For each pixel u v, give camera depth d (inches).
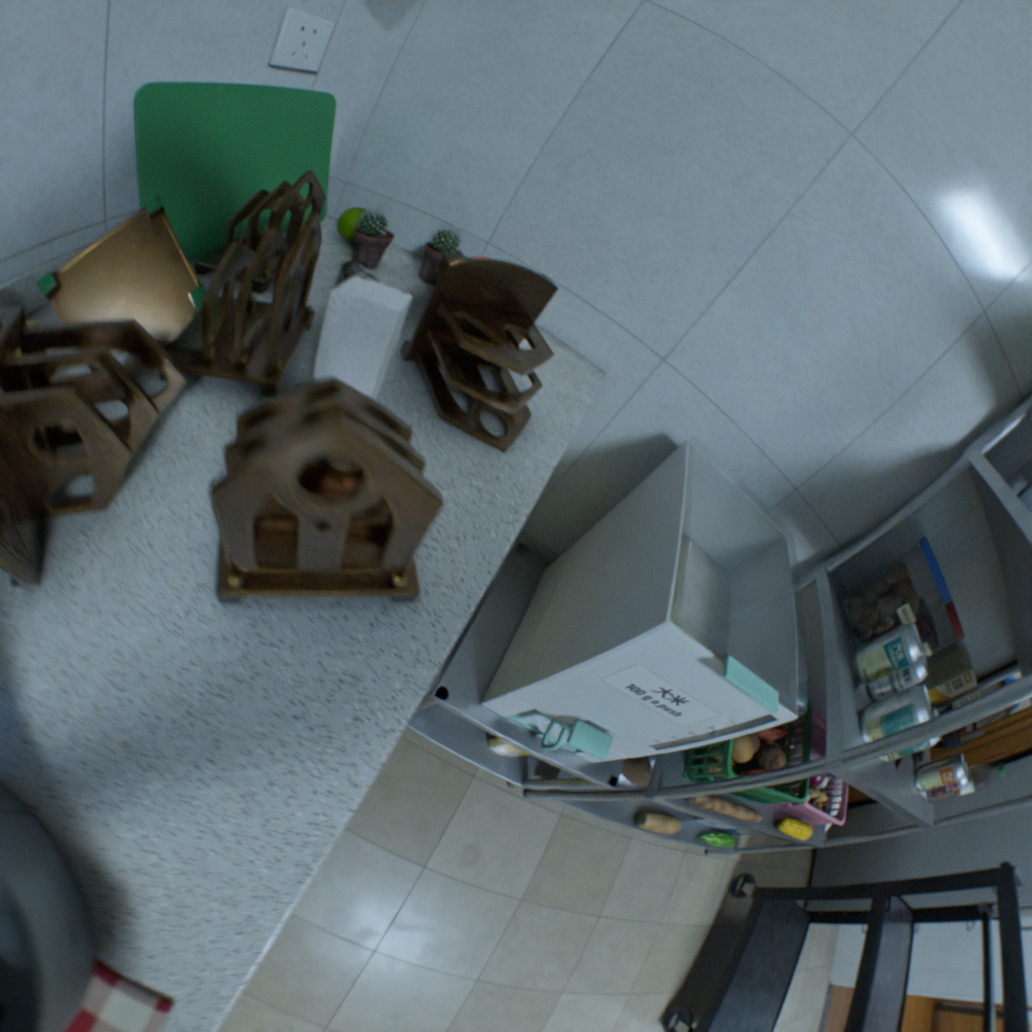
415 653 8.90
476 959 22.44
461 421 13.45
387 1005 15.90
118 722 4.62
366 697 7.83
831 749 12.86
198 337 9.74
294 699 7.06
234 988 2.45
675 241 15.32
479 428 13.68
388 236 16.93
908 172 6.33
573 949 25.67
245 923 3.59
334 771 6.59
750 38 5.82
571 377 19.26
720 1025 14.92
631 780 31.24
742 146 10.26
